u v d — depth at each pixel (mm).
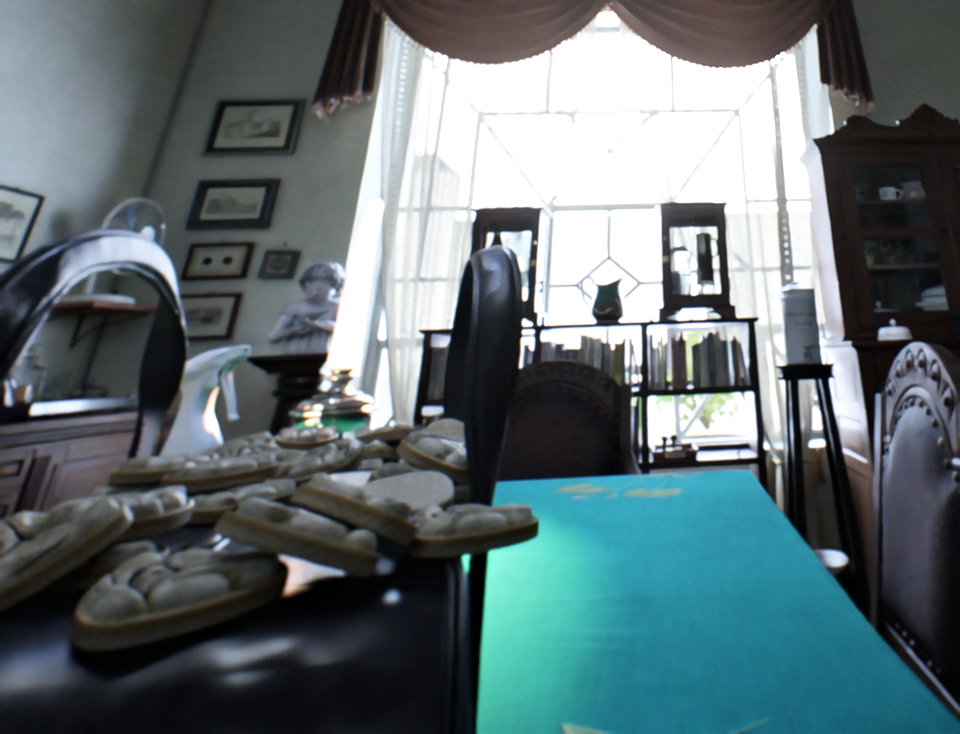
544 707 449
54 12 2803
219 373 713
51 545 130
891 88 3773
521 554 810
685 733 411
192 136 3421
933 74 3830
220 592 121
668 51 3592
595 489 1198
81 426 2224
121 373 2922
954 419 856
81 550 131
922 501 877
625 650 531
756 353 2642
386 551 163
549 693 467
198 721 106
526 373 1979
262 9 3777
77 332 2880
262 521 130
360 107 3543
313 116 3506
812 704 438
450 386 326
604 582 696
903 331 2683
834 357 2960
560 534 896
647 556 781
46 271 192
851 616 578
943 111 3726
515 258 245
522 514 166
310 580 139
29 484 2048
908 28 3962
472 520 157
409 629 126
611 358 2620
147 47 3314
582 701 454
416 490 186
